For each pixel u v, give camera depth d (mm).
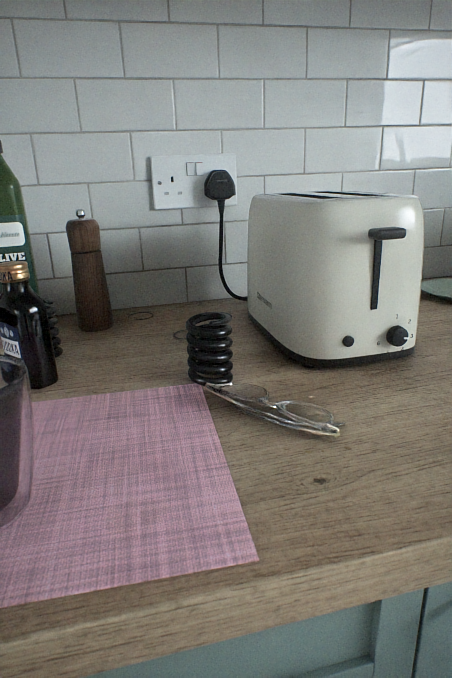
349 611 348
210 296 854
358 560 278
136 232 785
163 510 323
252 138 781
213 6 704
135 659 260
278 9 727
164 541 295
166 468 368
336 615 346
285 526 306
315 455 380
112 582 267
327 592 280
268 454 384
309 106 786
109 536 301
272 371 542
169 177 761
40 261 764
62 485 353
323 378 519
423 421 424
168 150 755
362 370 535
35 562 283
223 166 775
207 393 494
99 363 585
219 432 419
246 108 763
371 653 366
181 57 716
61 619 248
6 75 671
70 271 780
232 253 837
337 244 487
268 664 345
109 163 741
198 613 260
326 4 741
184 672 327
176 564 278
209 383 471
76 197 745
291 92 771
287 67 757
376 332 527
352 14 755
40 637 239
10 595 261
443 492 332
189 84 731
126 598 258
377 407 452
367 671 364
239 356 590
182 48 713
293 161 809
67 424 440
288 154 803
